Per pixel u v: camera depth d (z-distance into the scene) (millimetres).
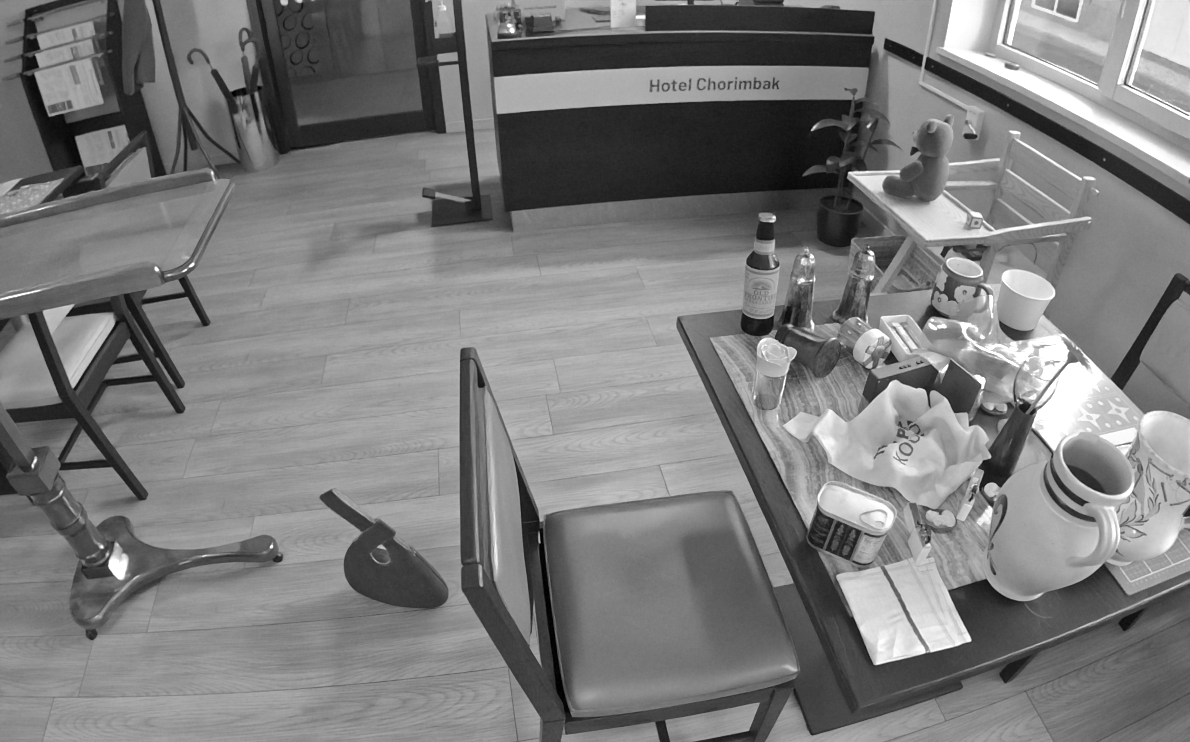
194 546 1745
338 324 2596
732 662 1053
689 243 3080
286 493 1916
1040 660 1459
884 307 1344
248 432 2116
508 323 2590
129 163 1967
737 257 2983
